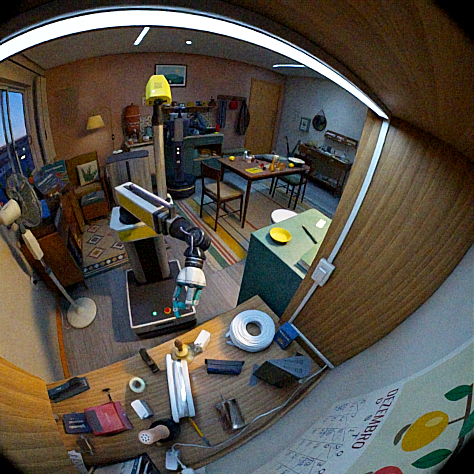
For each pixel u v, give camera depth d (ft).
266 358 2.032
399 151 0.766
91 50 4.097
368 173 0.980
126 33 3.592
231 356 2.038
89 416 0.983
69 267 4.267
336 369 1.578
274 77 11.438
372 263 1.154
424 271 0.799
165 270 4.755
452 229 0.587
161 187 3.160
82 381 1.332
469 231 0.479
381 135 0.806
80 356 3.454
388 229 0.990
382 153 0.868
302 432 0.747
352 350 1.447
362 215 1.137
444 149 0.506
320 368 1.894
